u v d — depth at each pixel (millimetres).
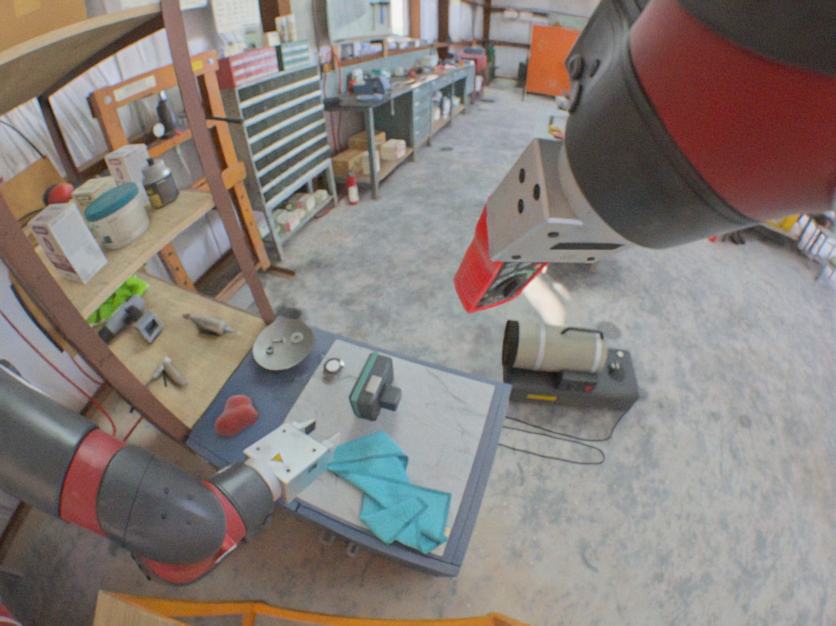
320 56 2427
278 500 529
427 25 4682
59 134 668
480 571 1093
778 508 1013
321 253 2528
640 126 79
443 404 672
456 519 512
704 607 804
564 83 5980
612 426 1514
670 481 1268
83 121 1098
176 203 578
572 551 1115
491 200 222
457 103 5176
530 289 2229
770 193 57
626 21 79
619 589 964
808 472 1087
